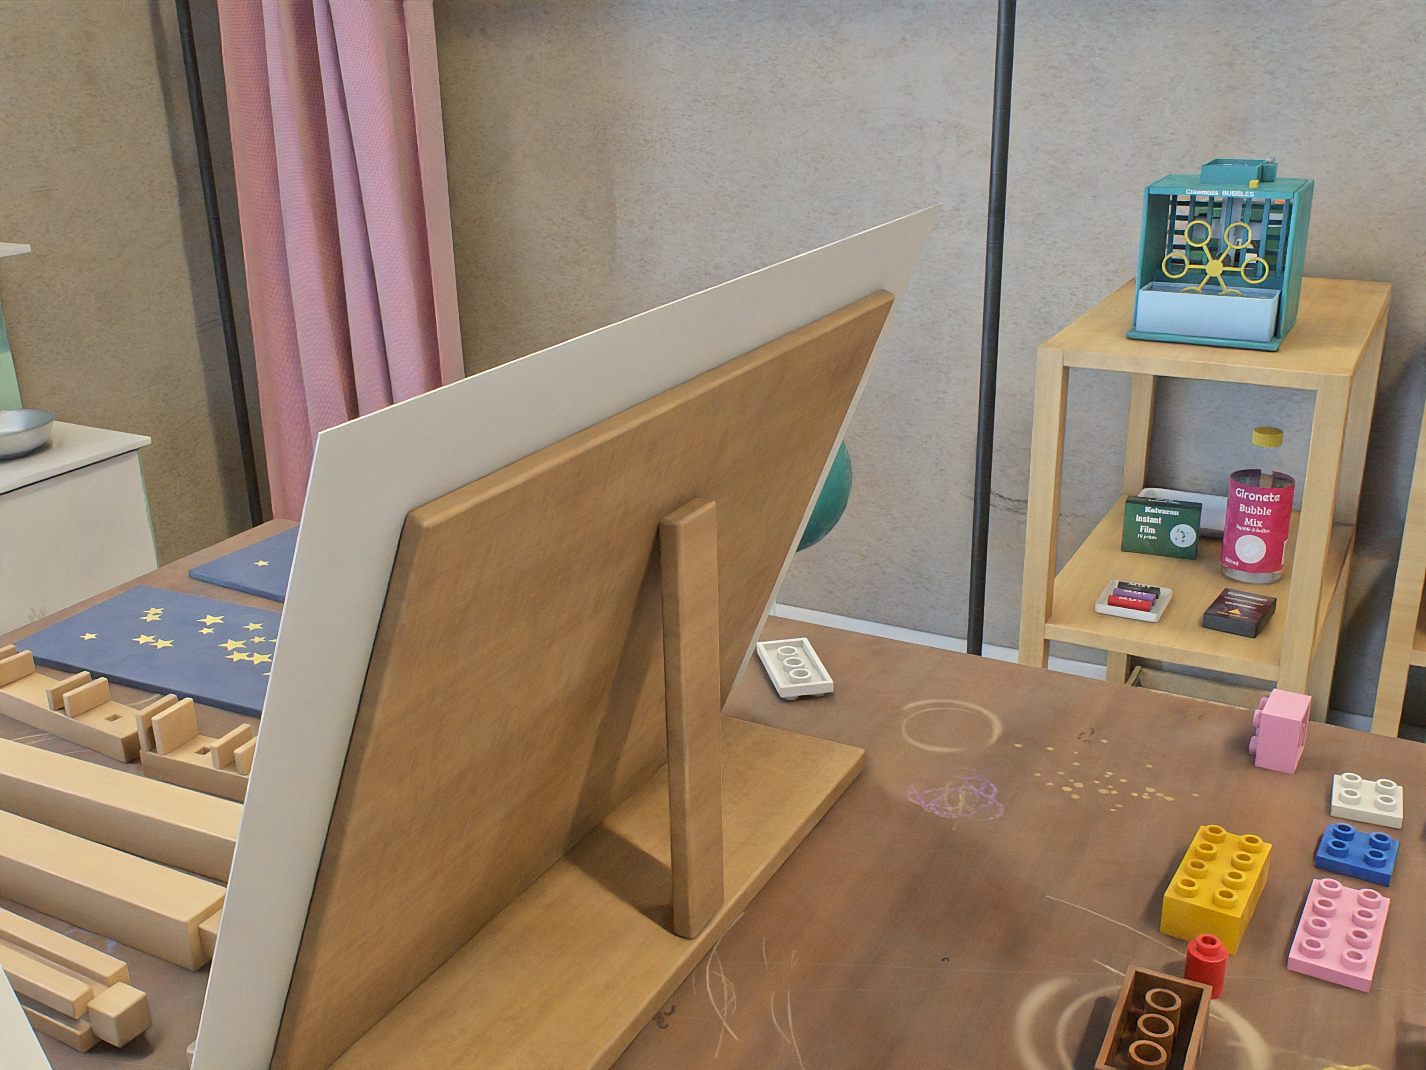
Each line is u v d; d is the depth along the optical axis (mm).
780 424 598
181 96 2559
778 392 573
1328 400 1426
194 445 2709
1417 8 1755
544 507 432
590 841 664
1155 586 1724
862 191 2180
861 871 658
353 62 2093
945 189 2116
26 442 2101
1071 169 2019
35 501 2066
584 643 527
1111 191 2002
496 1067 524
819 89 2160
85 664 872
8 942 587
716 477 560
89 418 2491
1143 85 1936
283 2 2195
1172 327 1544
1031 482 1607
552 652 502
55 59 2327
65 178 2376
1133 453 2059
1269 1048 542
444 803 487
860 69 2119
